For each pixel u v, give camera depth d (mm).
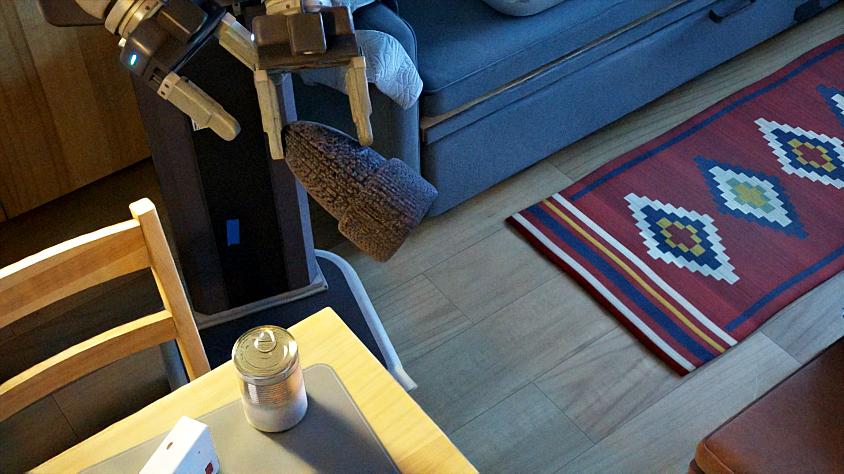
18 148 2333
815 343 2303
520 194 2642
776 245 2498
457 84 2282
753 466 1639
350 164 1002
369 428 1275
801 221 2551
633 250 2496
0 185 2360
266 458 1249
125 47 1024
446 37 2369
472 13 2423
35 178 2405
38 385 1405
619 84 2651
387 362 1978
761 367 2261
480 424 2175
